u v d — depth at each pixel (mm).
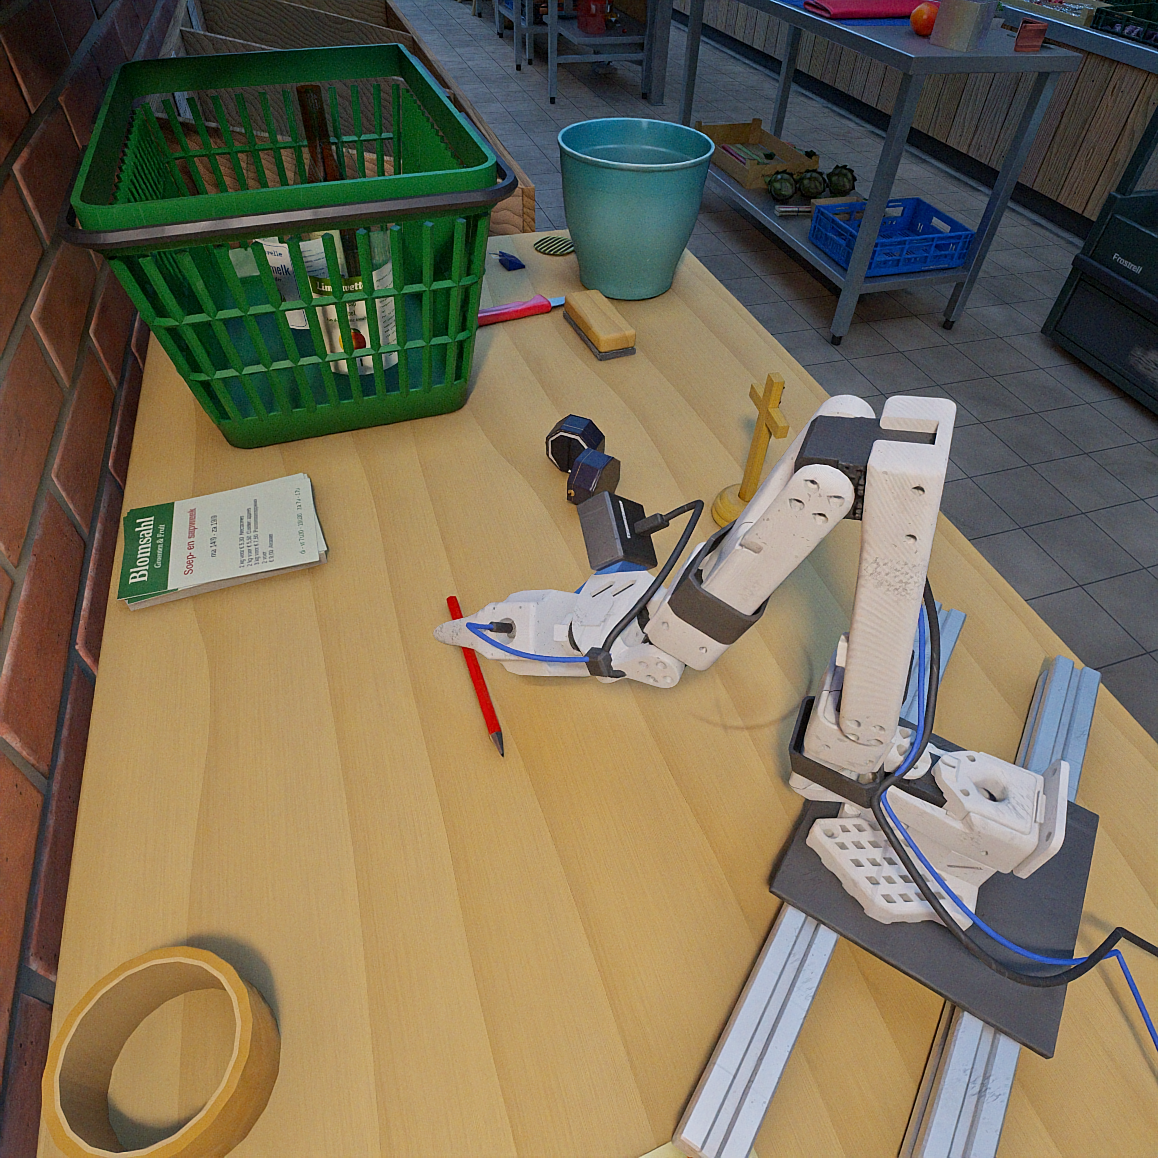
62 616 519
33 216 613
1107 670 1491
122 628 543
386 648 539
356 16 2354
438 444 707
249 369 620
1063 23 2858
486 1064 363
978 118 3358
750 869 436
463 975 391
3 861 386
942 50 1807
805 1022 381
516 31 4468
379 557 601
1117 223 2088
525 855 437
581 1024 377
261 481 662
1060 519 1810
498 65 4708
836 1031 378
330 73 830
